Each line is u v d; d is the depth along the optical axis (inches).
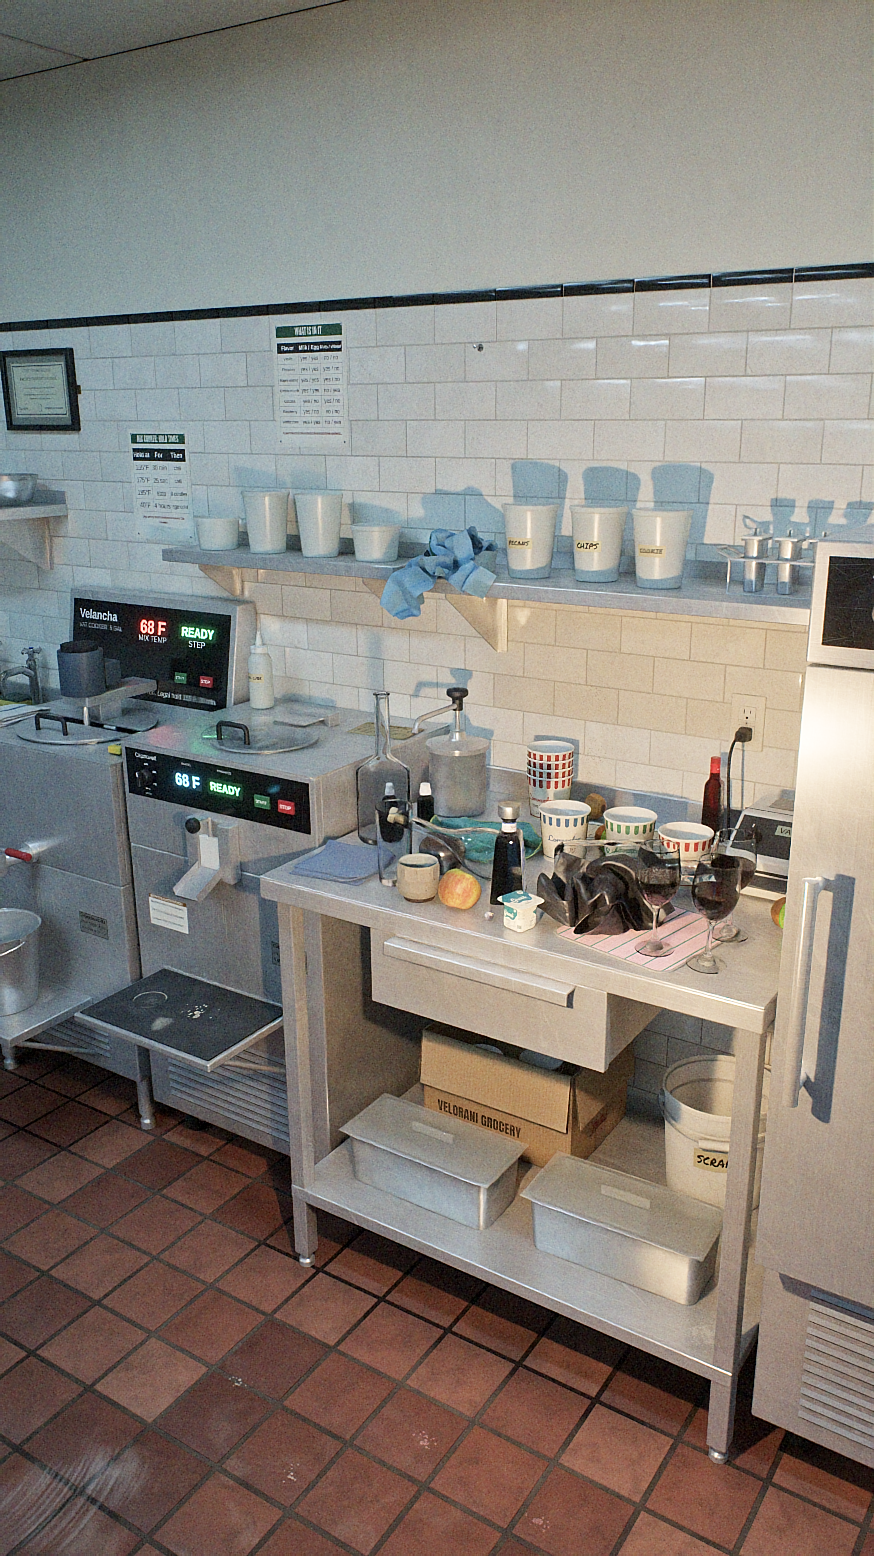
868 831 61.87
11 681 142.46
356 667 113.87
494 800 105.65
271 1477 80.06
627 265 89.87
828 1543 75.16
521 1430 83.64
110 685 120.61
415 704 111.17
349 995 102.83
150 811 105.56
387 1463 81.16
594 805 99.38
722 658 93.60
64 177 118.33
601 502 95.81
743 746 94.31
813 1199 69.22
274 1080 105.71
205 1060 94.11
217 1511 77.60
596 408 94.00
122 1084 127.13
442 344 100.04
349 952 101.78
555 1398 86.33
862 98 78.52
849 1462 80.94
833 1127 67.33
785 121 81.40
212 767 99.73
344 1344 91.46
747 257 85.02
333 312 105.07
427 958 80.29
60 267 121.74
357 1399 86.35
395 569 101.17
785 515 88.09
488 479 100.88
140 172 112.96
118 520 126.37
